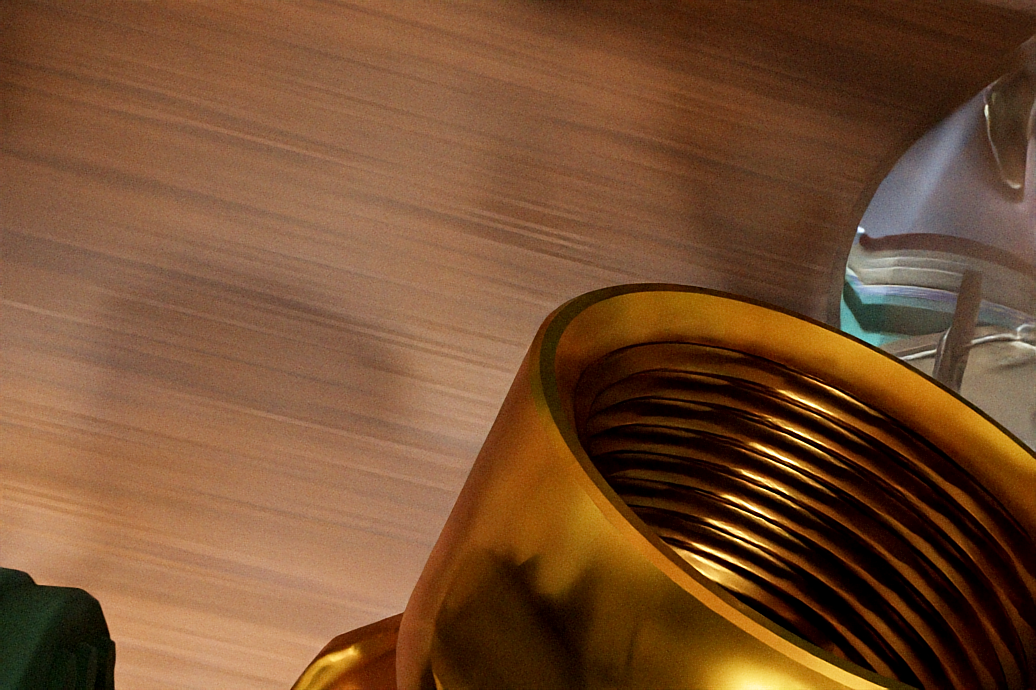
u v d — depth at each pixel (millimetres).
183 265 199
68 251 197
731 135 213
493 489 79
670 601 70
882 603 97
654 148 211
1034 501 90
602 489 72
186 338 197
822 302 212
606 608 72
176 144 201
